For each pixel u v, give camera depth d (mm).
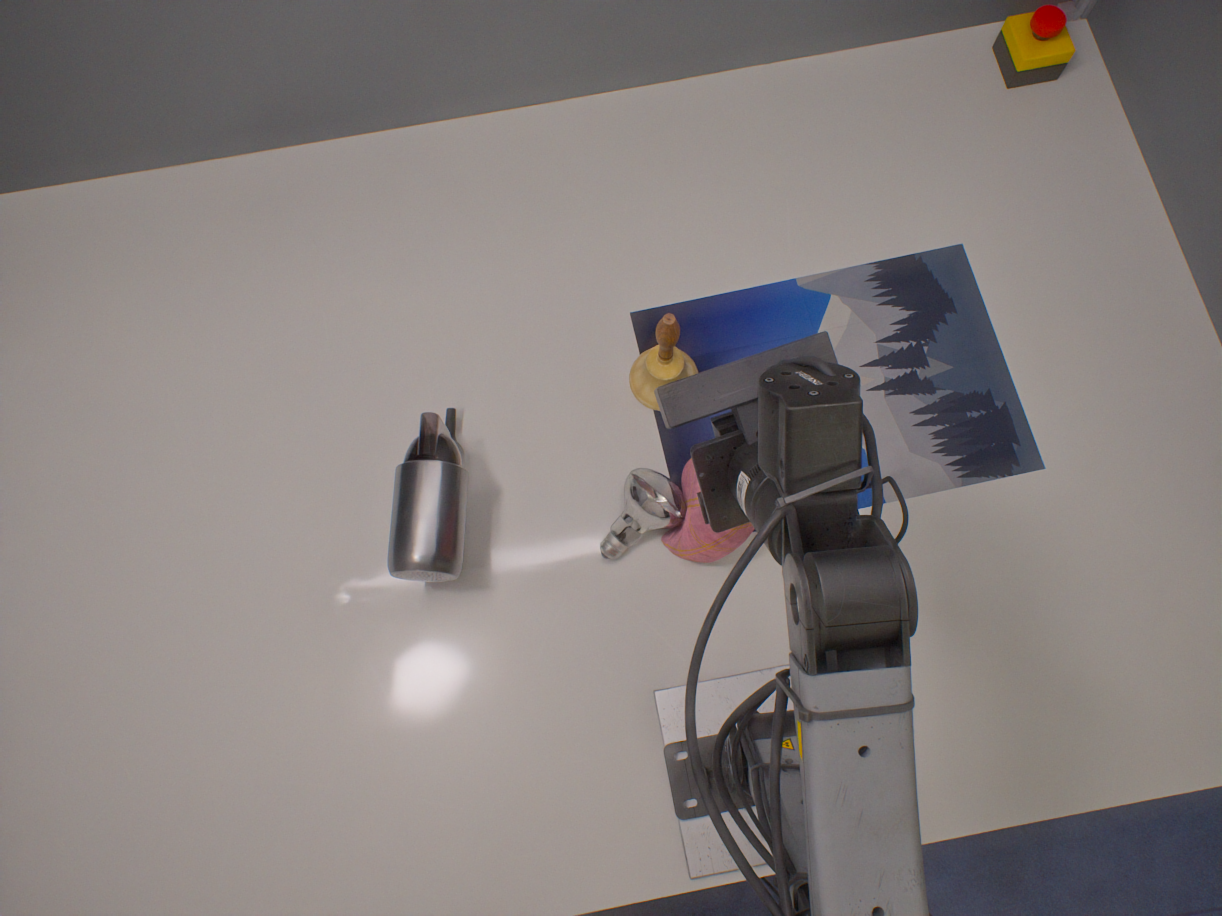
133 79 1053
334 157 1199
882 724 504
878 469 551
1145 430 1069
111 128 1118
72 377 1116
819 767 508
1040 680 990
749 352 1107
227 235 1169
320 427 1091
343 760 981
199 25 1000
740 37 1171
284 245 1163
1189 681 987
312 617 1026
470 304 1134
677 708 978
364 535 1052
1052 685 989
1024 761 967
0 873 956
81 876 954
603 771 972
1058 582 1020
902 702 502
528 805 964
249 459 1081
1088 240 1142
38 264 1162
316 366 1114
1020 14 1178
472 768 976
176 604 1033
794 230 1155
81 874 954
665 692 983
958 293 1124
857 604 494
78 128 1109
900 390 1089
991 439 1069
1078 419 1075
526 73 1159
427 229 1166
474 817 962
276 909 940
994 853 1638
